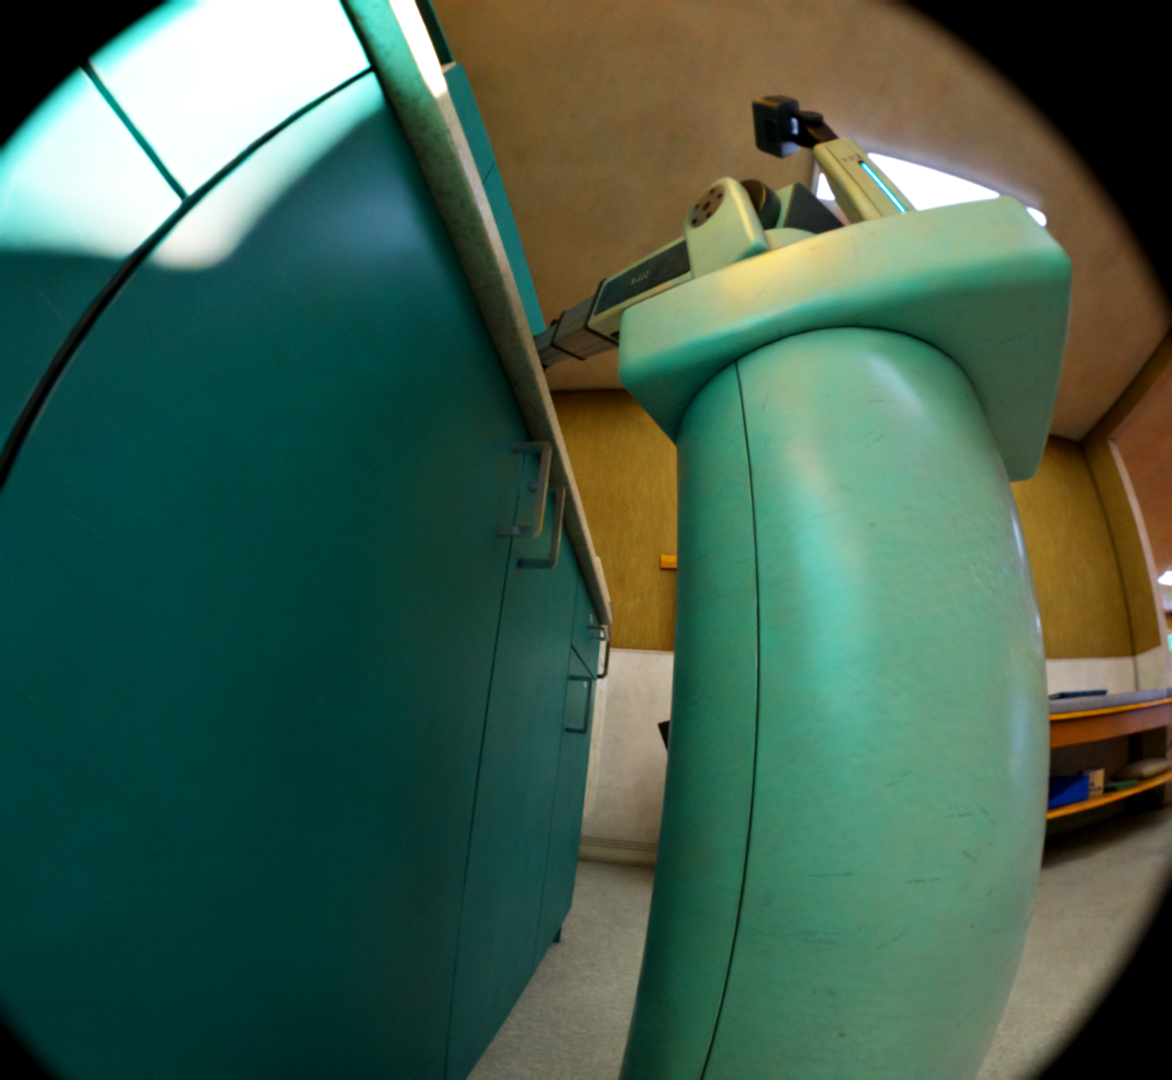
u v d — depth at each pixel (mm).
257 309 146
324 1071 162
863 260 210
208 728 141
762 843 187
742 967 168
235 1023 120
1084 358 1378
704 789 230
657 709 2188
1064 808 1011
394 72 166
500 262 325
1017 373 205
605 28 875
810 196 299
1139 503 2395
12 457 70
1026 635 161
